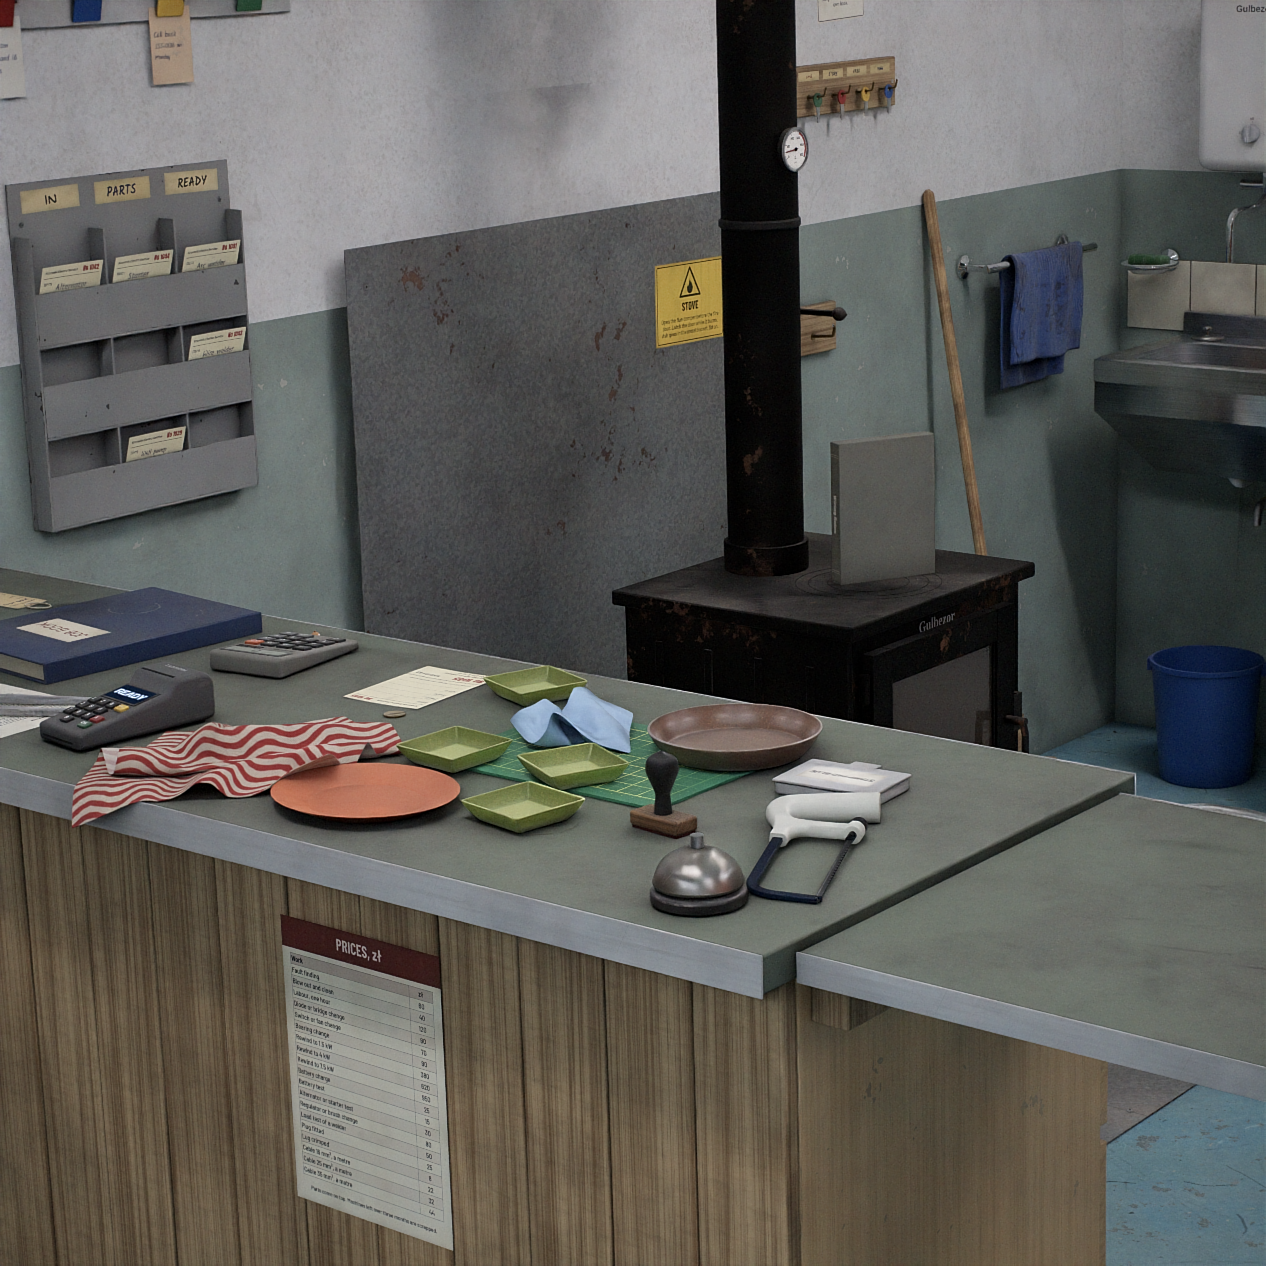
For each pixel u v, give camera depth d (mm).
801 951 2430
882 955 2414
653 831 2715
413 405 4508
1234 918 2475
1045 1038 2283
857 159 5396
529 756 2898
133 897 2977
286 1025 2867
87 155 3984
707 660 4411
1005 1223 2797
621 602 4477
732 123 4393
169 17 4054
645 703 3154
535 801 2801
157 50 4045
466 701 3185
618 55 4826
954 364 5607
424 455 4543
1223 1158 4223
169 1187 3042
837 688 4269
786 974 2424
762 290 4439
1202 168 6028
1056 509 6124
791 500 4534
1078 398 6134
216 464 4198
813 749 2965
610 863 2634
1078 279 5904
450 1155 2758
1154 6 6020
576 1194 2659
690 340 5027
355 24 4346
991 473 5905
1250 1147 4257
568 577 4856
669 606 4417
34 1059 3143
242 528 4301
